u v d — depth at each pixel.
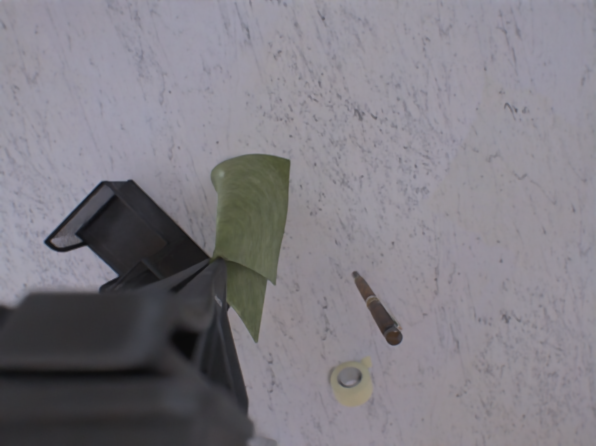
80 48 0.295
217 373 0.092
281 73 0.304
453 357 0.366
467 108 0.315
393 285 0.347
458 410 0.380
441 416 0.380
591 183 0.332
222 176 0.239
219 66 0.302
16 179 0.316
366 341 0.359
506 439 0.390
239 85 0.305
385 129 0.316
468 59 0.306
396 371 0.367
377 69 0.306
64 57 0.296
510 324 0.360
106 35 0.294
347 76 0.306
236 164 0.256
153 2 0.290
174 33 0.295
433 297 0.351
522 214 0.336
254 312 0.176
